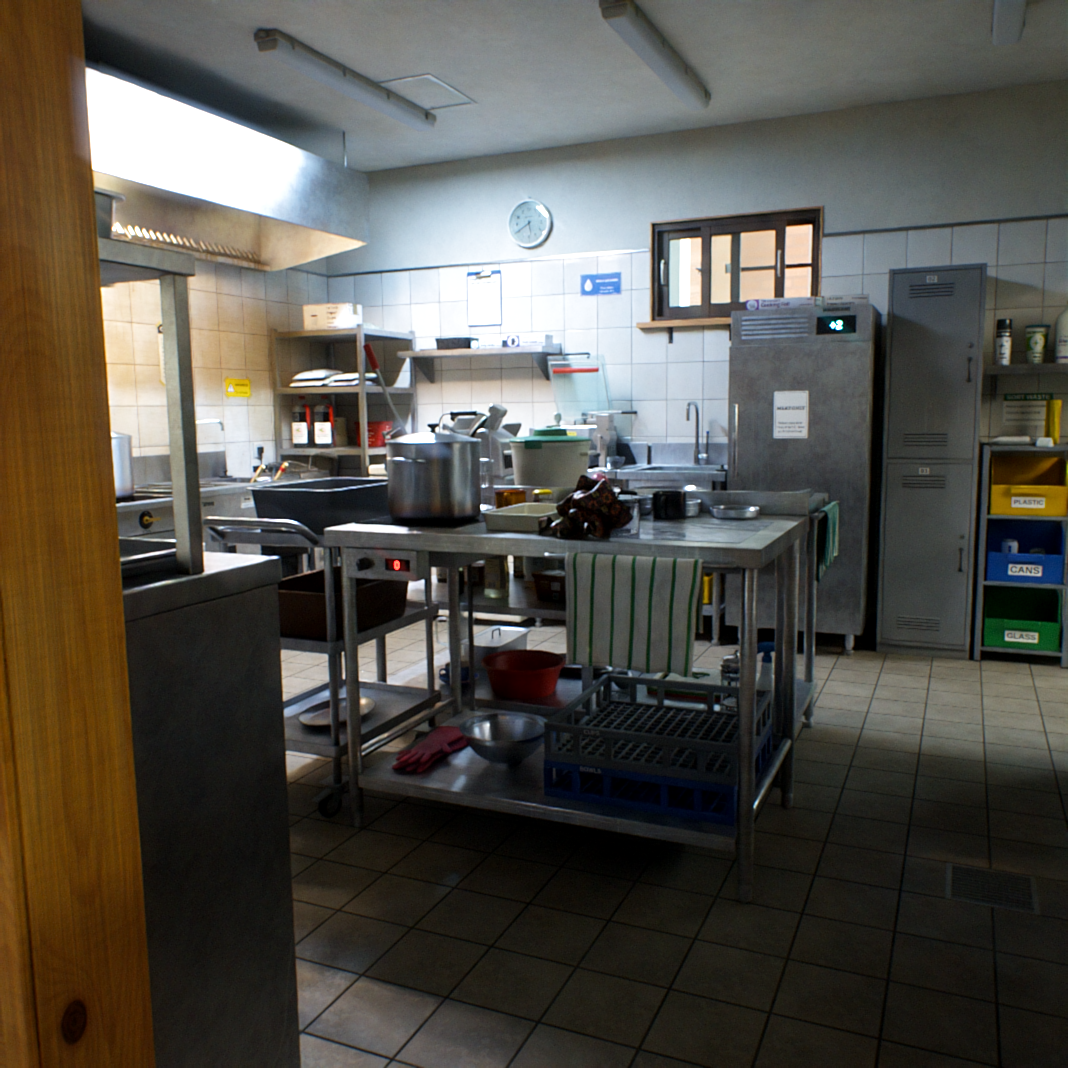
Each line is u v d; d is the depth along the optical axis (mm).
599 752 2505
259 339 5501
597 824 2399
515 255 5529
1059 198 4413
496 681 3347
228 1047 1340
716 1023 1833
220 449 5250
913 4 3510
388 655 4627
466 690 3441
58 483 873
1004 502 4261
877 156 4698
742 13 3570
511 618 5140
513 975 1997
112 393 4572
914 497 4394
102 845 935
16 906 854
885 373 4378
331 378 5555
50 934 885
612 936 2139
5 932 862
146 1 3398
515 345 5350
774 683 2934
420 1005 1900
